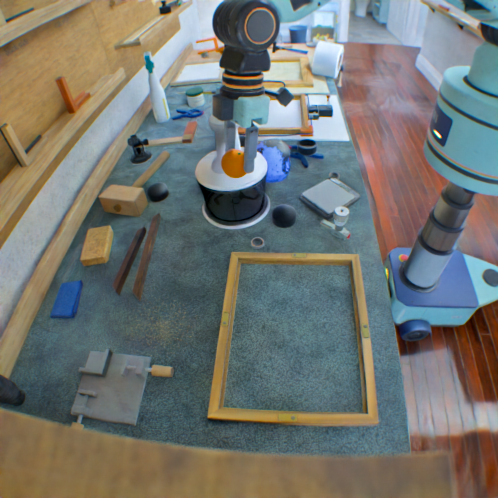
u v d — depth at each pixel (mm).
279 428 516
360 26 5106
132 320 670
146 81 1337
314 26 4244
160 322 663
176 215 863
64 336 655
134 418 535
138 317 674
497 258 1718
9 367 598
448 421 1211
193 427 526
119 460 120
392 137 2581
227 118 485
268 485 111
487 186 815
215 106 482
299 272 715
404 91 3184
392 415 508
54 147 664
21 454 121
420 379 1346
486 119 695
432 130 887
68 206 878
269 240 781
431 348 1431
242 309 669
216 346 621
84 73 859
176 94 1388
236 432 517
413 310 1344
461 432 1172
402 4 4130
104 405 551
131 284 730
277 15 394
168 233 823
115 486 113
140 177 932
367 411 507
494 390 1259
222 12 396
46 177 751
